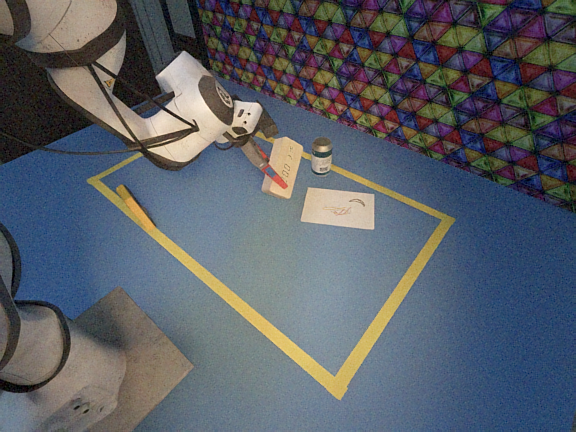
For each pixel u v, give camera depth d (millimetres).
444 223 878
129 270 805
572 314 688
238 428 564
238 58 1421
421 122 1031
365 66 1044
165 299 745
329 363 635
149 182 1042
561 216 882
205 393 604
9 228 919
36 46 309
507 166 936
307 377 618
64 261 831
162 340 666
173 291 759
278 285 761
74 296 758
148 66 2027
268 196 977
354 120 1202
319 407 582
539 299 714
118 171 1088
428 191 969
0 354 355
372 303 721
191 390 609
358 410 577
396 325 684
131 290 764
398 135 1116
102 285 777
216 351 658
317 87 1225
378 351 647
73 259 834
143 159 1131
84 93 381
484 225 869
